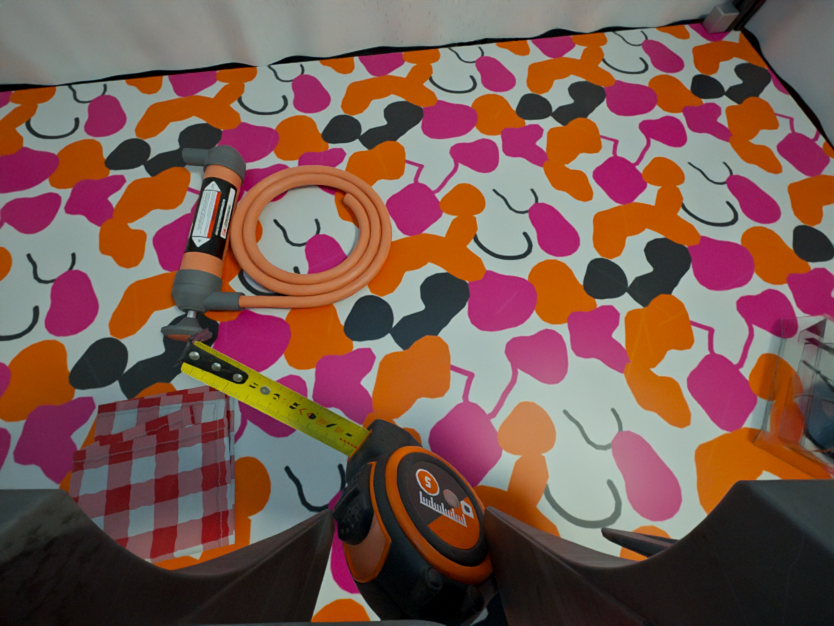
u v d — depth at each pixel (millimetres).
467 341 340
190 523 275
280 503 286
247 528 280
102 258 361
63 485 287
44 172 398
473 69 479
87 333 333
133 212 382
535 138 437
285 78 463
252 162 411
